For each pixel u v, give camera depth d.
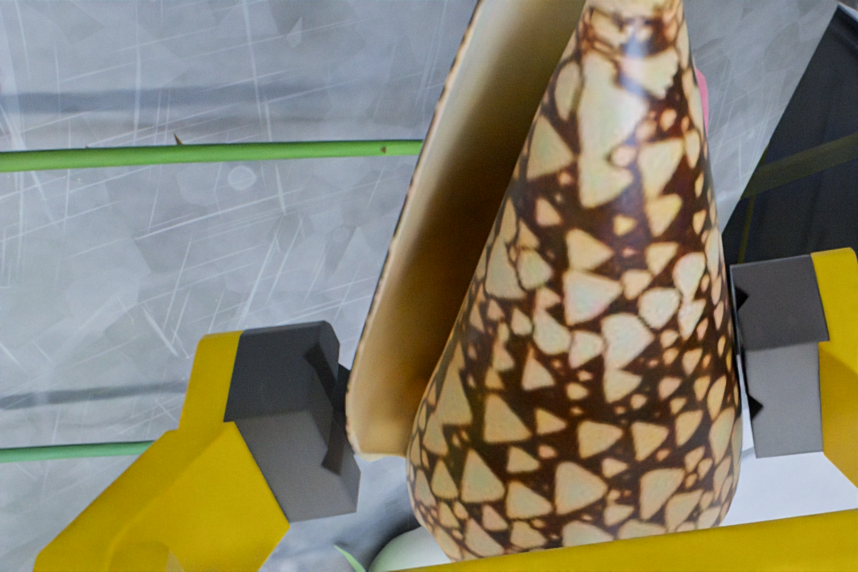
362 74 0.402
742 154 0.543
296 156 0.387
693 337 0.135
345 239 0.443
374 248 0.454
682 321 0.132
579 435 0.136
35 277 0.379
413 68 0.412
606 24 0.110
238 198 0.405
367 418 0.158
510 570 0.115
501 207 0.128
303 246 0.434
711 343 0.138
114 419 0.434
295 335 0.150
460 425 0.141
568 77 0.114
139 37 0.350
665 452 0.141
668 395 0.136
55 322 0.394
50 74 0.341
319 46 0.386
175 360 0.433
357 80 0.402
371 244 0.452
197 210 0.398
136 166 0.375
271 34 0.373
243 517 0.147
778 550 0.114
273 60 0.380
